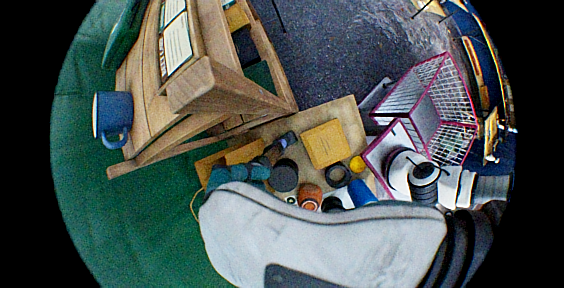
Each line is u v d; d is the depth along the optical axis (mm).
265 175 130
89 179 111
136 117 161
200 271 338
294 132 607
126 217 204
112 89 226
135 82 152
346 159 590
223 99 97
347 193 613
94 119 97
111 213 155
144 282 121
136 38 135
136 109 159
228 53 121
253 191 53
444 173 212
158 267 208
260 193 53
